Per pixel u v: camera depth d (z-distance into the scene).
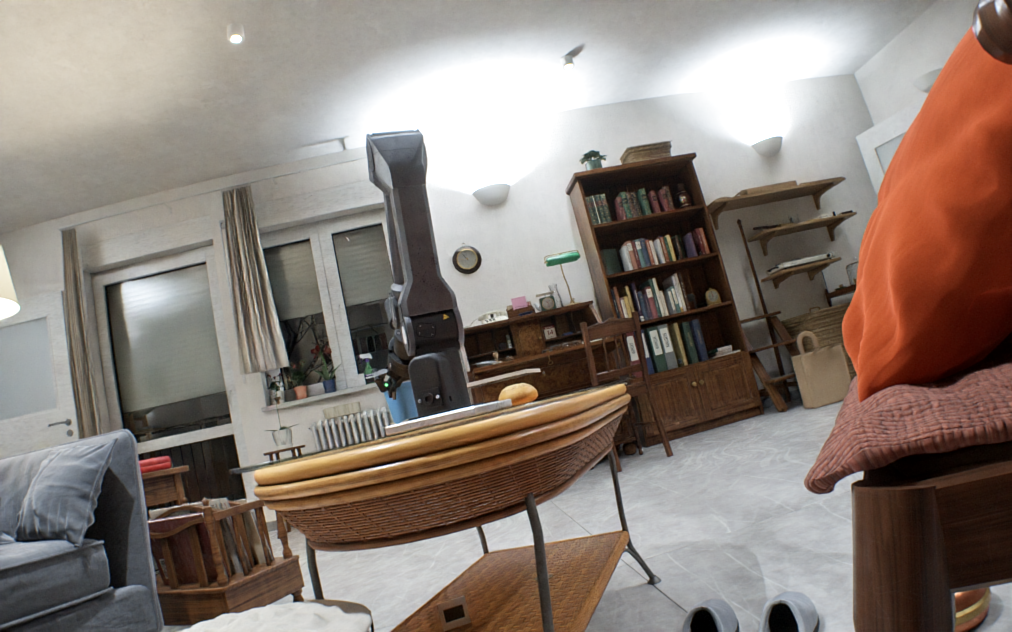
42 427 3.918
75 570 1.206
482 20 3.421
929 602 0.299
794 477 2.120
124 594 1.312
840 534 1.391
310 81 3.596
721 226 4.827
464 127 4.752
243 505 1.731
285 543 1.845
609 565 1.190
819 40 4.471
